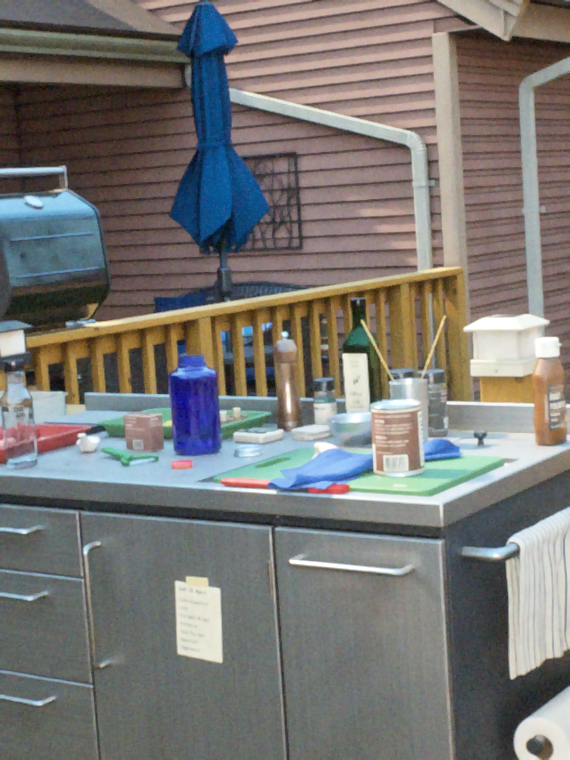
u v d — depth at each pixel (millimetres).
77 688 2758
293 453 2750
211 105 7391
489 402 2968
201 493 2521
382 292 8092
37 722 2828
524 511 2534
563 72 8721
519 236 9520
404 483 2401
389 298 8209
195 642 2584
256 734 2539
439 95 8723
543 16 8846
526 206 8966
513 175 9429
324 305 7679
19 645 2827
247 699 2539
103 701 2726
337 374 7720
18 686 2844
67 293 5877
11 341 3727
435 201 8851
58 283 5824
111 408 3408
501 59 9265
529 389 2960
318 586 2426
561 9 9061
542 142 9785
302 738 2486
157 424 2913
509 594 2379
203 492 2518
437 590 2303
